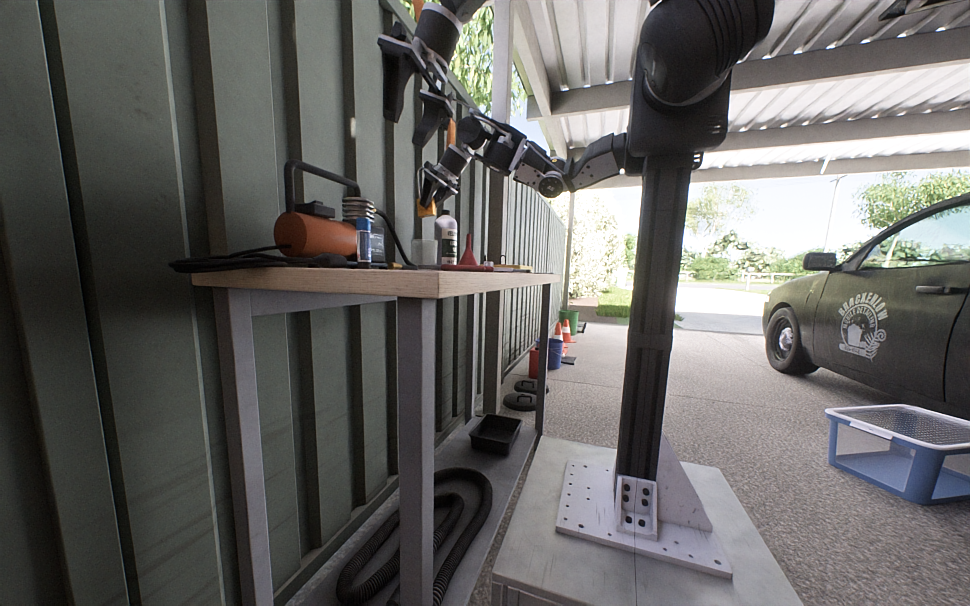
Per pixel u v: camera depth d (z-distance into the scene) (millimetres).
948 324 1739
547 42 2467
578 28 2344
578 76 2879
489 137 775
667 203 516
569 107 3101
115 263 531
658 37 359
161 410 602
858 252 2530
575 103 3079
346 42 960
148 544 599
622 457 590
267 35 731
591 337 4942
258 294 650
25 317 442
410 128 1270
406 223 1293
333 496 1031
